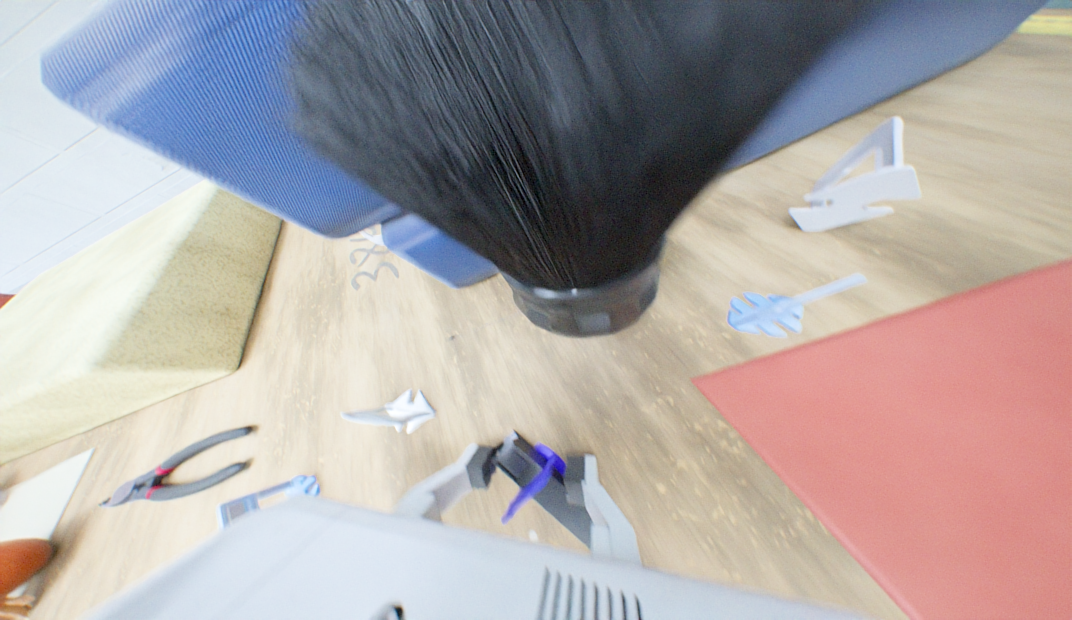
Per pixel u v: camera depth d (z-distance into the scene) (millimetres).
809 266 124
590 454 115
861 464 88
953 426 86
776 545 86
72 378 168
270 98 67
